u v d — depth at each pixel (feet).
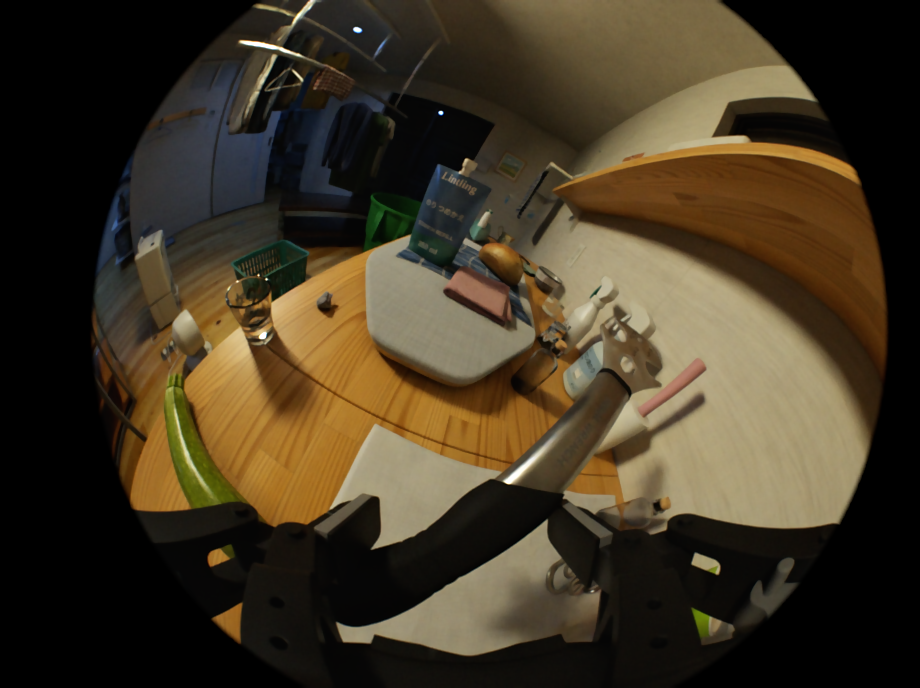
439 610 0.169
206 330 1.277
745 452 0.271
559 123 4.485
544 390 1.048
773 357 0.279
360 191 3.579
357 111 1.993
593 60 1.243
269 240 3.543
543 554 0.386
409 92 4.460
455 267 1.361
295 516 0.193
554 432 0.250
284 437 0.305
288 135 4.274
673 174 0.580
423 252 1.193
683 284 0.911
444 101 4.882
